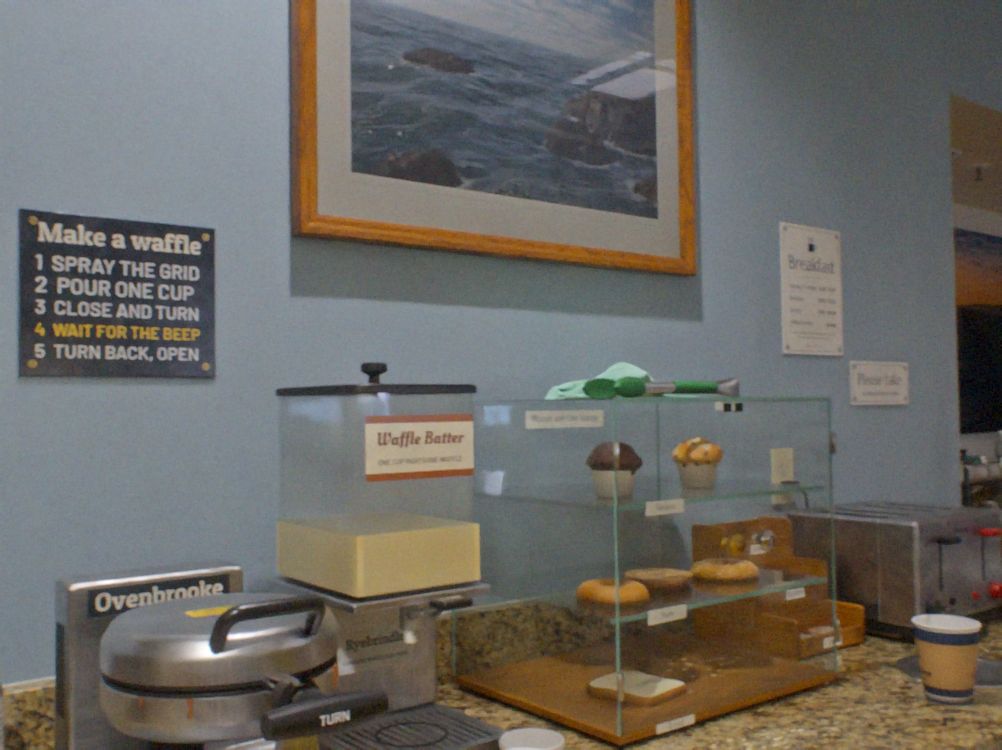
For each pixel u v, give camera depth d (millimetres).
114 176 1228
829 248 2156
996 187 3627
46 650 1161
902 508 1913
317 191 1372
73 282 1190
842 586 1776
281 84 1372
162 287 1256
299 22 1357
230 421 1309
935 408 2413
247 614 836
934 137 2457
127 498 1224
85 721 1046
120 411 1222
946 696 1337
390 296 1468
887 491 2269
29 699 1120
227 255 1315
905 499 2315
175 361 1263
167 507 1254
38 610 1157
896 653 1627
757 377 1993
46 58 1184
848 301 2201
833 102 2193
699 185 1905
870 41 2294
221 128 1316
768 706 1350
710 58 1939
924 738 1213
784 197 2070
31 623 1152
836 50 2207
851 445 2188
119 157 1233
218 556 1292
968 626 1381
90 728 1049
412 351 1489
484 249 1538
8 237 1151
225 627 831
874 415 2248
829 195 2170
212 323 1294
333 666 942
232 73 1328
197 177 1294
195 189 1291
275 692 818
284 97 1374
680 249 1833
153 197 1257
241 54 1337
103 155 1221
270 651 867
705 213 1913
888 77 2336
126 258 1229
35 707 1124
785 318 2050
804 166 2117
